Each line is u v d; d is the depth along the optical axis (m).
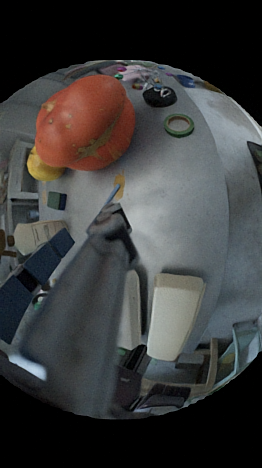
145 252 0.278
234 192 0.695
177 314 0.189
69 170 0.368
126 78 0.145
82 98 0.087
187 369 0.764
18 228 0.262
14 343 1.109
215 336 0.884
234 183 0.675
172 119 0.176
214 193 0.182
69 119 0.113
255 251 0.646
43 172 0.290
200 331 0.226
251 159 0.489
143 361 0.464
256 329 0.434
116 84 0.079
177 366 0.869
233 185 0.685
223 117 0.470
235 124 0.420
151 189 0.246
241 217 0.698
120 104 0.110
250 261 0.683
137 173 0.254
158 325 0.214
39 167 0.272
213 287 0.206
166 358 0.215
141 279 0.295
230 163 0.645
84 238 0.375
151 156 0.230
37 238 0.304
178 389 0.078
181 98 0.141
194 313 0.173
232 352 0.542
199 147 0.173
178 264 0.243
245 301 0.704
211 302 0.210
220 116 0.487
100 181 0.309
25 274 0.071
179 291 0.183
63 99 0.088
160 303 0.205
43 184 0.473
